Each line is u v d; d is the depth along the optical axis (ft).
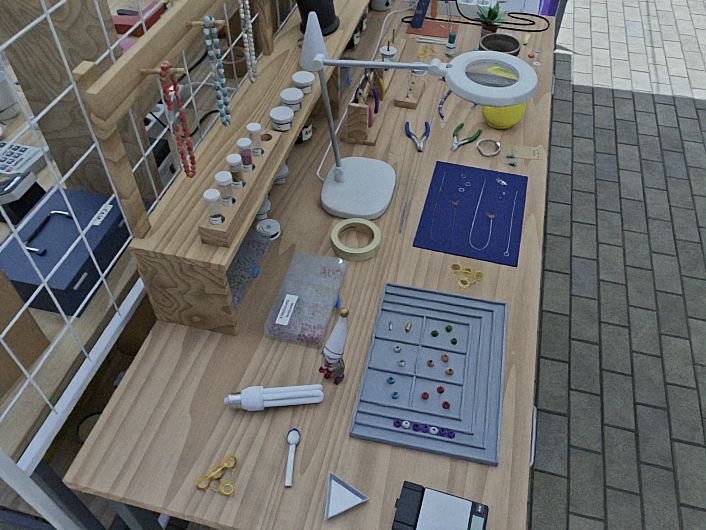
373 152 4.814
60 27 3.332
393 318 3.667
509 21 6.365
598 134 9.192
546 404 6.065
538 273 3.959
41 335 3.458
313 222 4.262
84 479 2.997
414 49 5.940
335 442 3.145
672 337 6.640
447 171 4.648
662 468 5.643
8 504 4.767
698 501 5.420
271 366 3.453
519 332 3.635
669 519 5.312
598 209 8.059
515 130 5.039
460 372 3.414
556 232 7.740
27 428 3.178
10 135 4.912
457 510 2.844
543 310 6.890
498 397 3.309
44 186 4.490
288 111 3.863
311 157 4.762
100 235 3.773
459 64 3.578
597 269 7.334
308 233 4.187
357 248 3.978
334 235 4.057
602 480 5.545
